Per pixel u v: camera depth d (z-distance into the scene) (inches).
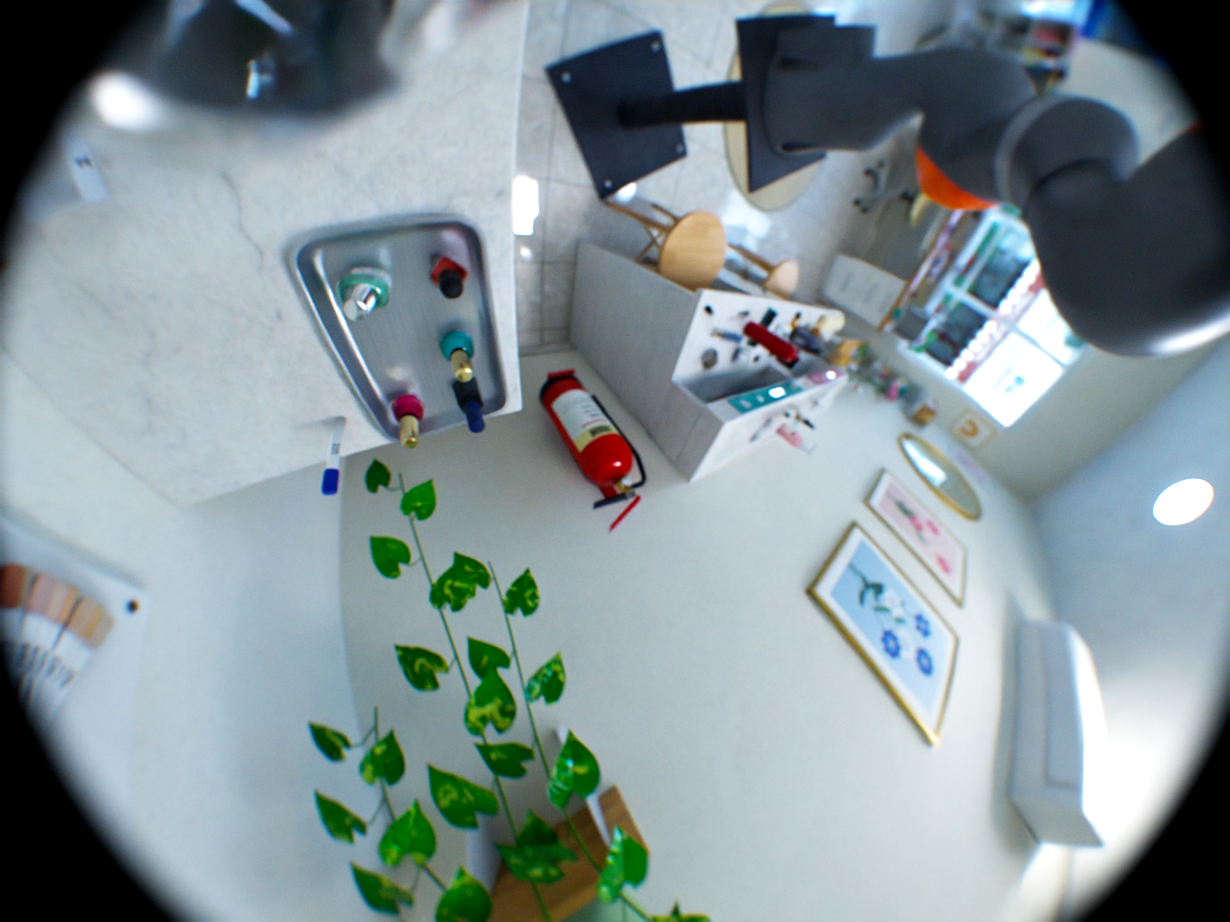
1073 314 3.68
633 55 21.67
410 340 9.20
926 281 70.58
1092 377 34.68
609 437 26.89
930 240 54.49
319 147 3.81
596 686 17.24
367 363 8.66
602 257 34.99
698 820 11.39
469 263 8.63
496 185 7.30
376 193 5.52
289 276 5.33
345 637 14.44
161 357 3.50
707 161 38.32
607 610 21.52
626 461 26.63
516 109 5.85
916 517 37.80
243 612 7.40
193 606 4.96
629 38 19.82
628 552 25.71
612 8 16.57
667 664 19.25
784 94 12.22
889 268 79.19
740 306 28.02
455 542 22.39
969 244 53.98
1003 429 62.46
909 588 27.29
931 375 79.13
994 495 54.26
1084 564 26.58
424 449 28.36
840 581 26.81
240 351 5.37
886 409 71.64
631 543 26.45
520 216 32.17
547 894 5.09
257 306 5.11
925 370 80.54
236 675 5.54
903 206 67.08
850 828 10.23
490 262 9.08
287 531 12.87
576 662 18.19
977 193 7.47
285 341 6.28
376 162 4.95
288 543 12.61
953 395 74.03
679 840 10.38
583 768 7.48
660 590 23.65
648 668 18.82
